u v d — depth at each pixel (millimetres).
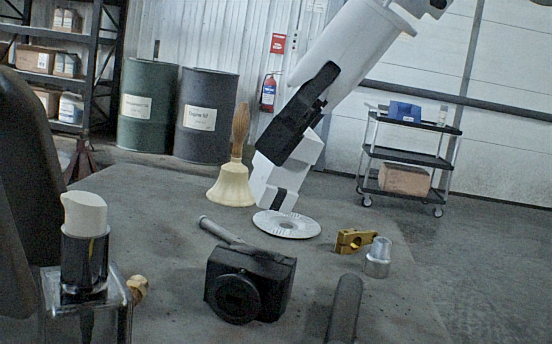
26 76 3968
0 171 372
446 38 4107
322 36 338
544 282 2469
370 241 573
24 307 304
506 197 4322
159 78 3929
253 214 636
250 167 4178
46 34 3878
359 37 329
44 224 377
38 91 4043
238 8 4310
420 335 382
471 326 1873
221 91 3876
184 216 581
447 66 4154
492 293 2237
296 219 628
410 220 3329
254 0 4286
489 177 4300
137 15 4414
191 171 3694
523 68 4086
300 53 4338
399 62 4190
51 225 376
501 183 4302
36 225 378
